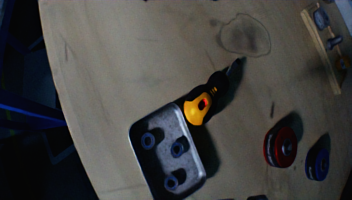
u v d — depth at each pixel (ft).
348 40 1.063
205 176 0.573
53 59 0.592
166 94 0.647
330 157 0.753
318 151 0.657
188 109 0.567
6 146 2.762
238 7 0.790
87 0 0.662
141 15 0.689
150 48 0.669
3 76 3.011
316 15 0.844
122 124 0.600
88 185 3.065
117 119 0.600
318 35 0.823
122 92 0.620
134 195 0.562
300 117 0.746
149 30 0.682
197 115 0.554
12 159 2.751
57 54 0.599
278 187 0.657
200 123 0.574
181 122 0.629
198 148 0.631
